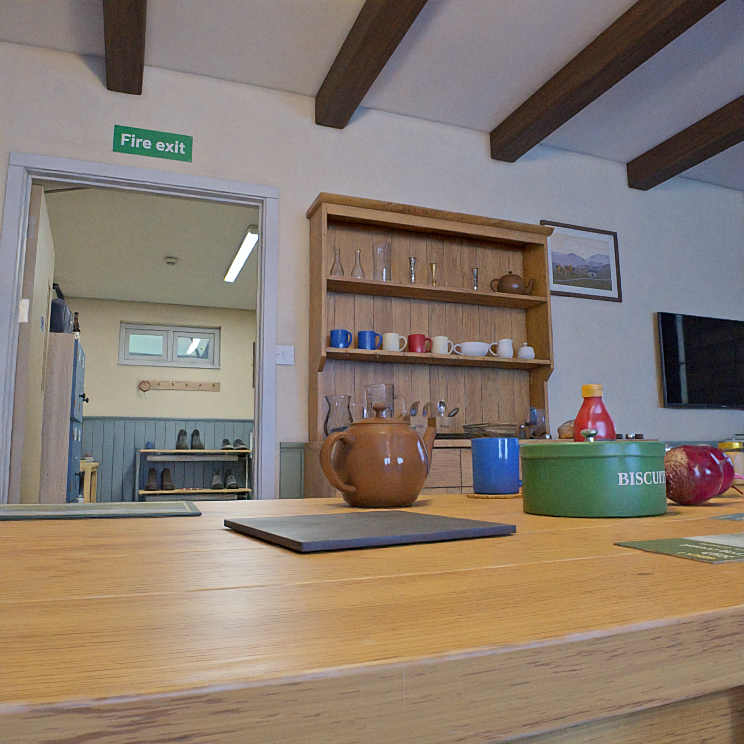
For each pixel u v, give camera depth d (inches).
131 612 10.57
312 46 104.40
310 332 110.97
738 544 17.04
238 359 254.26
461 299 120.57
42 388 129.92
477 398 121.87
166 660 8.01
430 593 12.07
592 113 125.55
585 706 8.99
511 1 93.72
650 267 145.89
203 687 7.18
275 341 109.84
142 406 238.25
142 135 106.59
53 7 92.84
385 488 32.97
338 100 110.68
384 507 33.48
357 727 7.74
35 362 111.68
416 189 125.25
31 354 104.47
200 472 242.48
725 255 156.35
